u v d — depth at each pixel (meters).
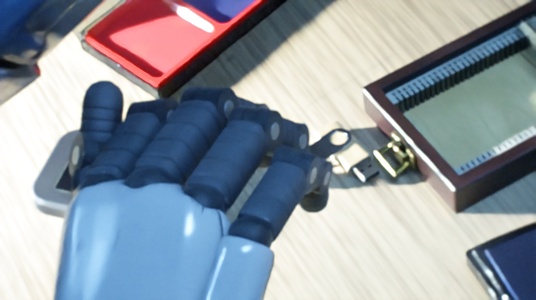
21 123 0.928
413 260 0.810
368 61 0.923
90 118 0.694
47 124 0.924
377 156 0.867
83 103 0.700
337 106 0.900
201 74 0.936
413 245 0.818
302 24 0.956
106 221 0.625
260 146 0.652
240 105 0.695
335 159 0.863
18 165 0.903
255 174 0.871
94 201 0.633
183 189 0.630
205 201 0.615
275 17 0.964
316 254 0.823
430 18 0.943
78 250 0.628
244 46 0.949
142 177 0.629
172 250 0.604
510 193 0.834
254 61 0.938
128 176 0.637
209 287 0.602
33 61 0.684
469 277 0.797
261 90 0.919
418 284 0.799
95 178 0.648
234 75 0.932
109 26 0.967
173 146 0.646
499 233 0.815
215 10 0.963
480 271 0.784
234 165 0.634
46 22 0.667
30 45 0.669
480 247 0.791
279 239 0.834
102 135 0.692
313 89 0.913
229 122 0.661
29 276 0.841
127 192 0.626
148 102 0.693
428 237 0.820
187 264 0.602
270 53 0.941
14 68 0.688
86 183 0.647
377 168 0.850
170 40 0.949
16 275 0.843
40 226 0.866
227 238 0.606
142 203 0.619
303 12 0.964
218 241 0.609
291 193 0.627
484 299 0.786
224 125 0.679
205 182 0.624
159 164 0.637
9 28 0.650
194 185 0.623
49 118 0.928
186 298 0.600
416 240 0.820
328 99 0.905
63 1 0.659
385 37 0.936
